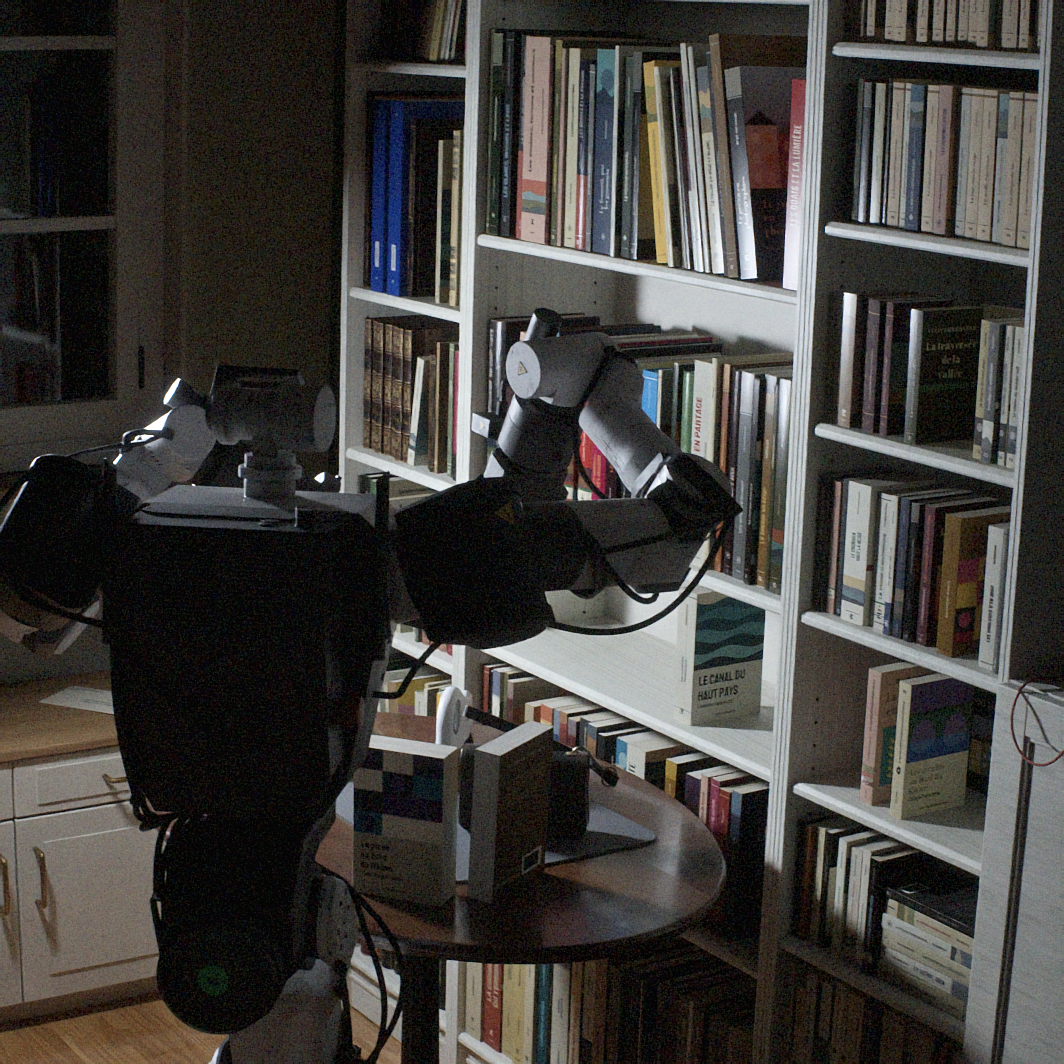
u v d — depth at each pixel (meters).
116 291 4.282
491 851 2.678
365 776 2.681
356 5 3.727
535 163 3.345
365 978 4.082
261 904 2.138
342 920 2.295
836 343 2.839
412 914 2.656
